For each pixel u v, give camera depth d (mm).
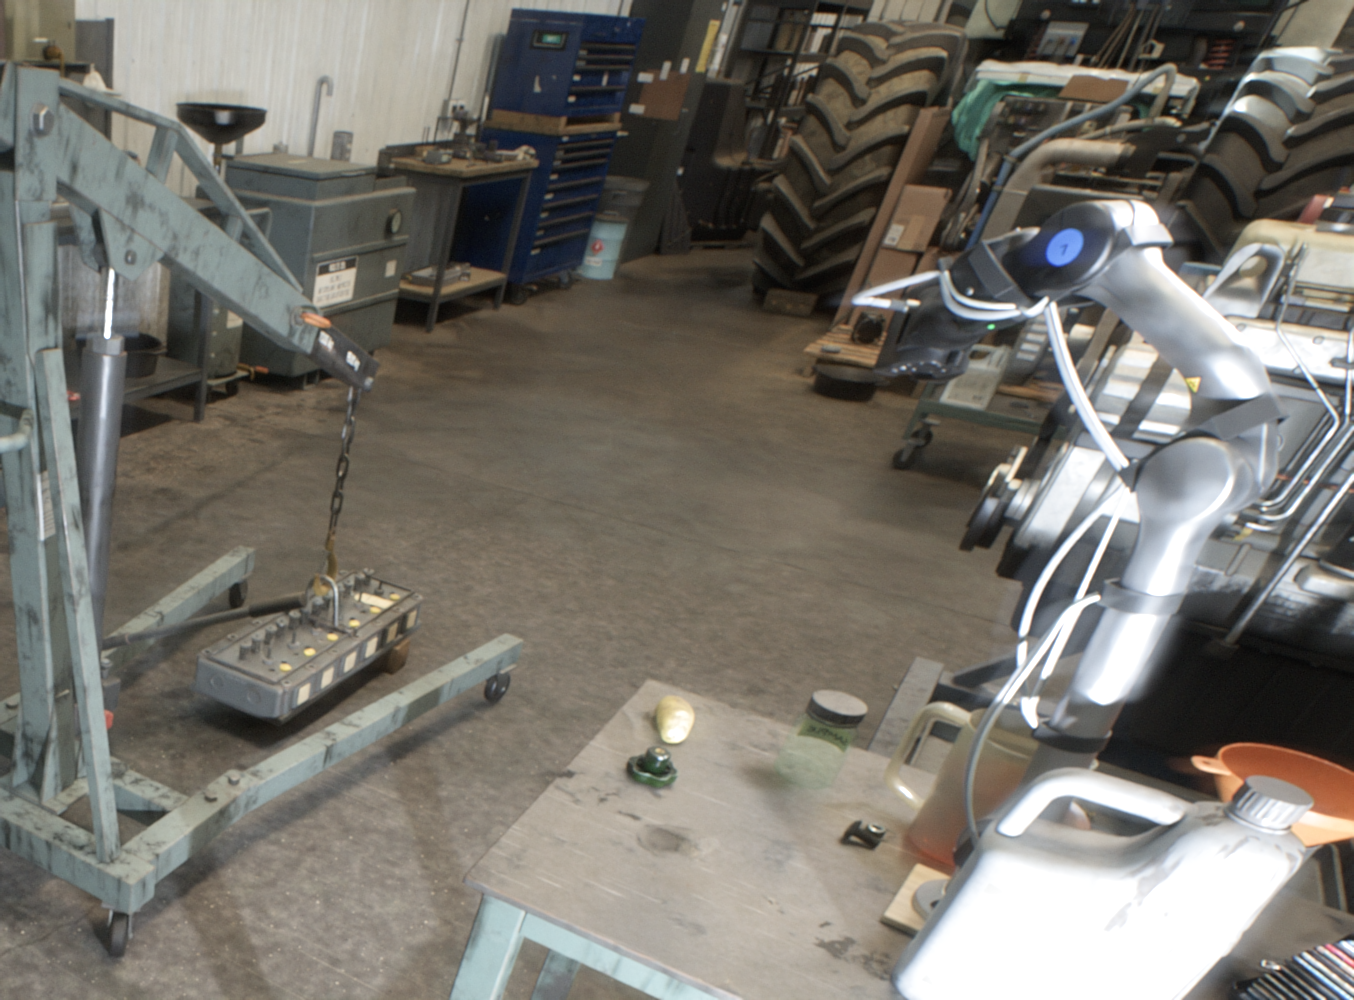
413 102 6712
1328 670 2104
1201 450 885
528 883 1194
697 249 10303
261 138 5738
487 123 7281
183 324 5281
